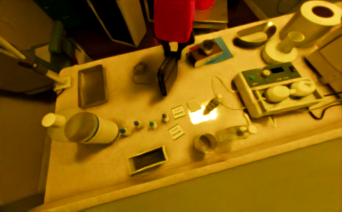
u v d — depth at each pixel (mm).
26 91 1077
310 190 130
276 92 344
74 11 1775
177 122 431
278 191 144
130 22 1449
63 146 425
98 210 244
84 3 2075
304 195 125
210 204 156
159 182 280
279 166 218
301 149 283
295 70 401
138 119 444
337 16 427
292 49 468
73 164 401
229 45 546
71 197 347
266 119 415
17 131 1062
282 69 412
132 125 437
